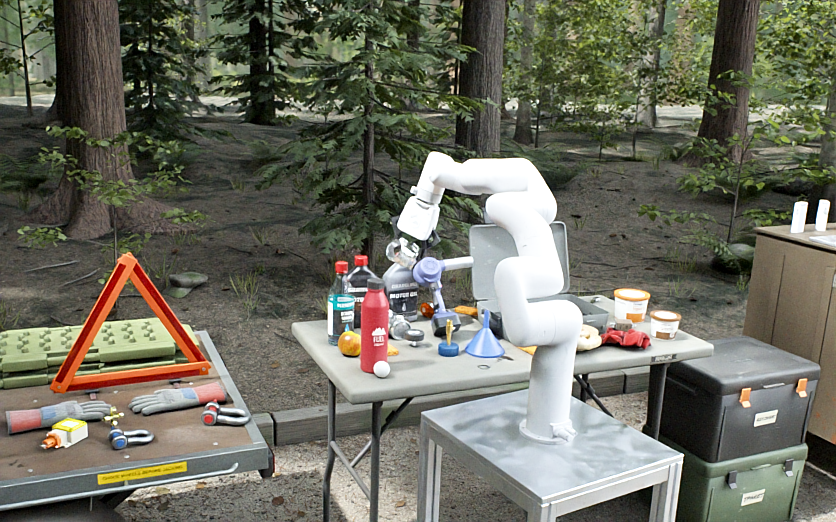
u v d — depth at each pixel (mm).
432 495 1988
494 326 2495
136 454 1959
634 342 2391
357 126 4822
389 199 5069
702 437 2721
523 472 1674
